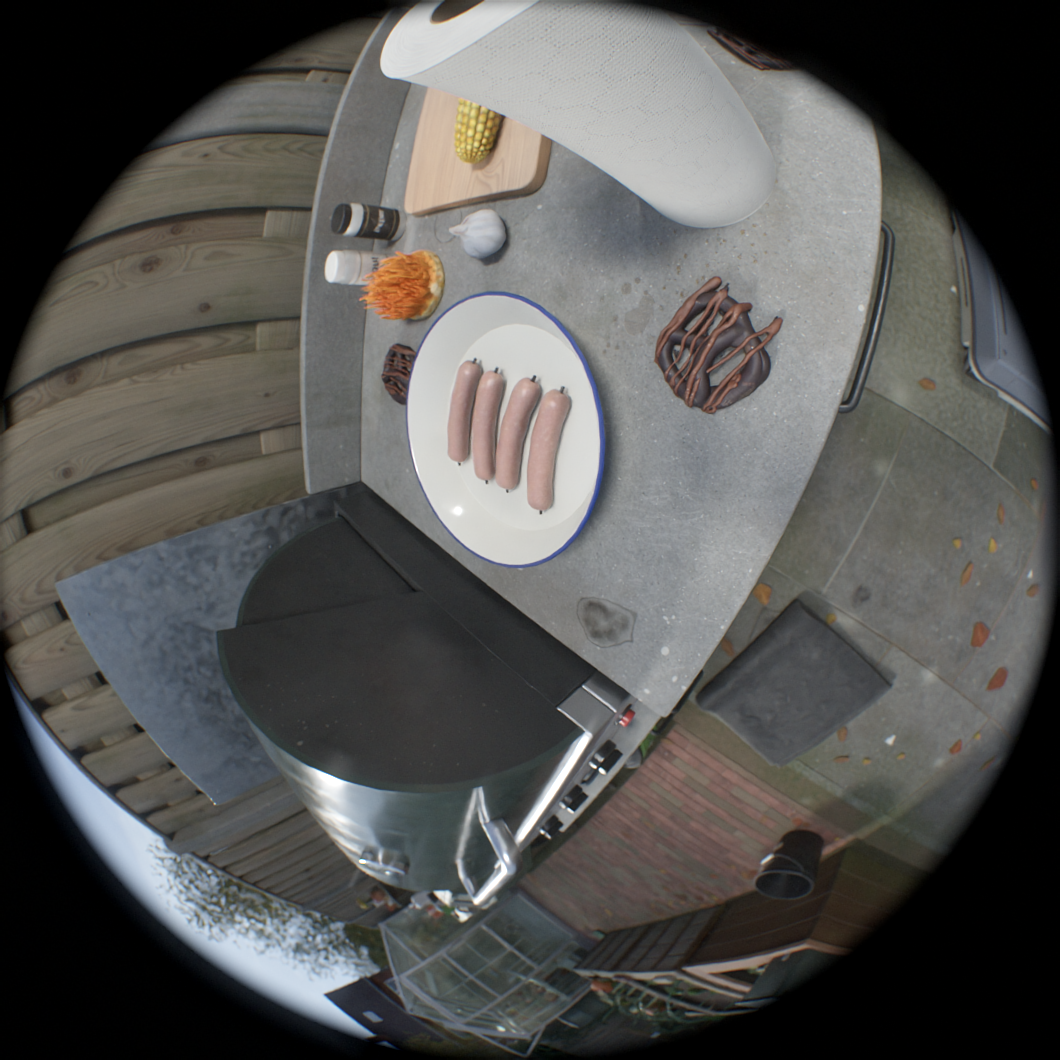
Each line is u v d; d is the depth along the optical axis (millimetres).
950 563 682
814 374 210
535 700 389
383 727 330
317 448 591
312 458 593
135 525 450
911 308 591
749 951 857
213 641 579
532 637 464
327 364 535
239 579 581
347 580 507
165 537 502
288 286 482
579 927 3004
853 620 933
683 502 305
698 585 314
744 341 224
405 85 326
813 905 814
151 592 454
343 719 326
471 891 579
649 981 1433
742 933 1059
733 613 298
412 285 393
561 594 426
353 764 291
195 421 473
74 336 245
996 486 528
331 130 325
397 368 495
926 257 484
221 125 215
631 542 349
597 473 299
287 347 545
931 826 652
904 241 515
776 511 255
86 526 372
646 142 123
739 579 288
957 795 583
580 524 322
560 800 568
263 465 600
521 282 343
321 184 369
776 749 1166
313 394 542
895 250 551
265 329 504
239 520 541
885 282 217
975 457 570
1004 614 531
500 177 294
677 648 344
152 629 471
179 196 264
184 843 674
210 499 547
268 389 546
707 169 144
